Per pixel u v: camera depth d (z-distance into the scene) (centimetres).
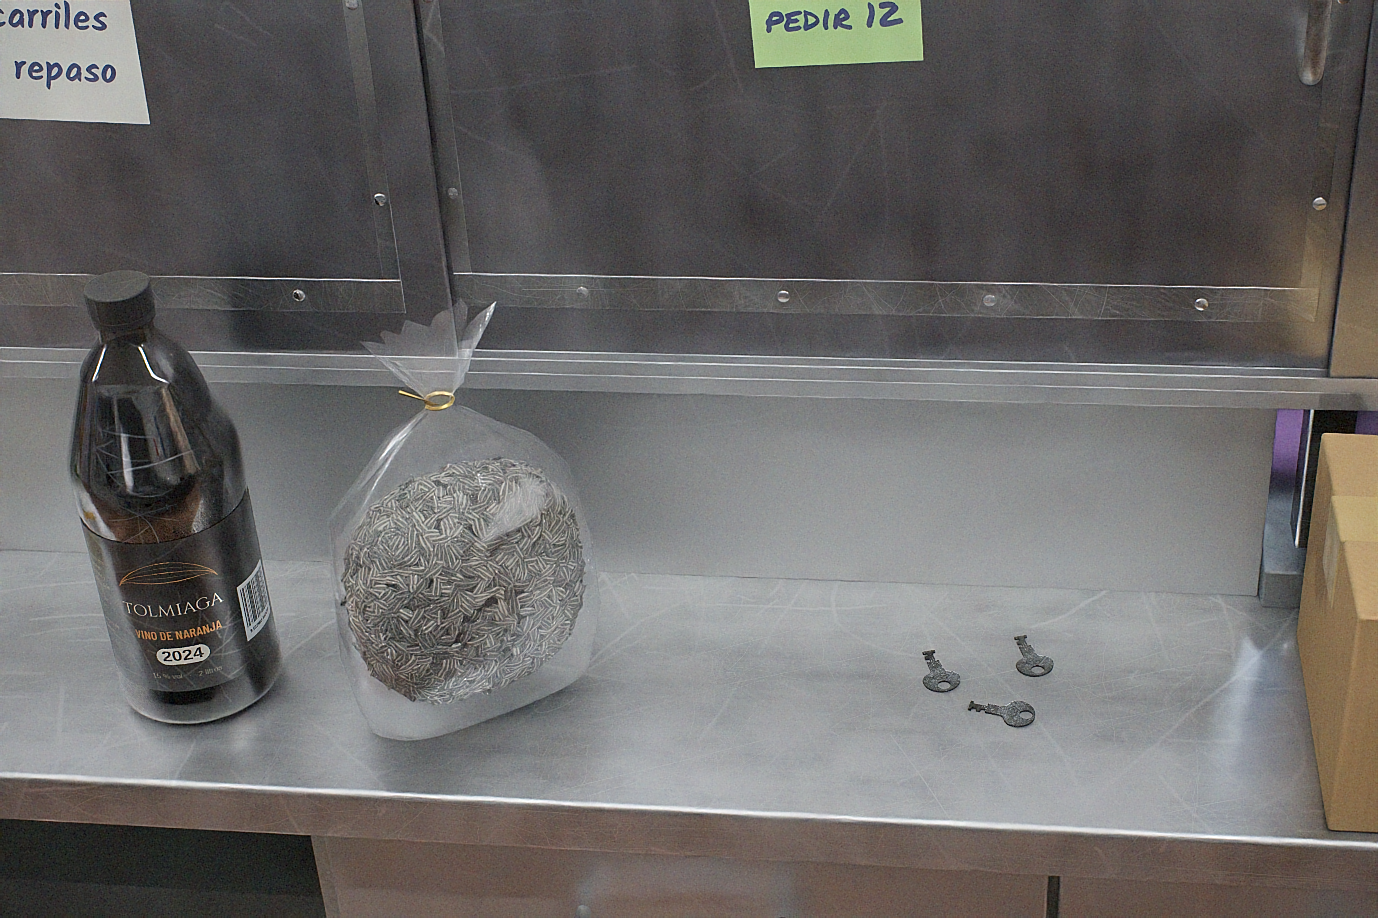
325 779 136.9
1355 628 120.5
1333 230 131.1
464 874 141.1
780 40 129.0
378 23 130.7
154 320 144.5
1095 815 130.6
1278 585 145.5
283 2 130.7
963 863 132.2
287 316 143.0
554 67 131.9
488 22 130.9
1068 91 128.5
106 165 138.5
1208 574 147.4
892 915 138.1
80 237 141.7
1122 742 136.0
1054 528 146.9
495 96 133.5
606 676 144.1
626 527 151.5
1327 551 130.1
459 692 139.1
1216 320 135.4
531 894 141.3
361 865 141.8
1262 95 127.1
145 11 132.2
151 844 168.5
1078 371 138.4
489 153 135.7
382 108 133.7
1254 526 144.8
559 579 138.1
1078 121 129.4
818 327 139.5
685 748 137.6
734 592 151.2
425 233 138.2
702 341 141.2
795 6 127.7
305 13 130.9
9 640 150.8
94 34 133.4
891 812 131.7
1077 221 133.0
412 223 137.9
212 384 149.5
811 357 140.5
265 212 138.9
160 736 141.3
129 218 140.4
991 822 130.6
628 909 140.9
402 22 130.4
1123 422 141.7
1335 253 131.9
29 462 155.3
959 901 136.7
